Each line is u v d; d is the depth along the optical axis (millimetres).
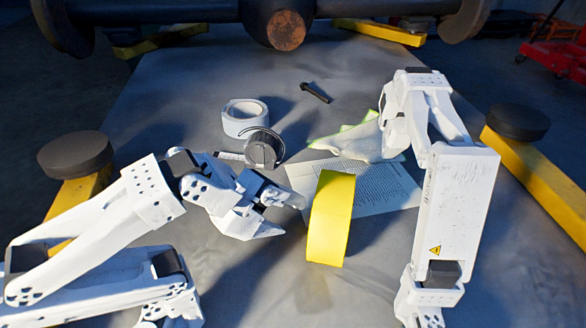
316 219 389
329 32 1317
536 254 484
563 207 513
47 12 871
